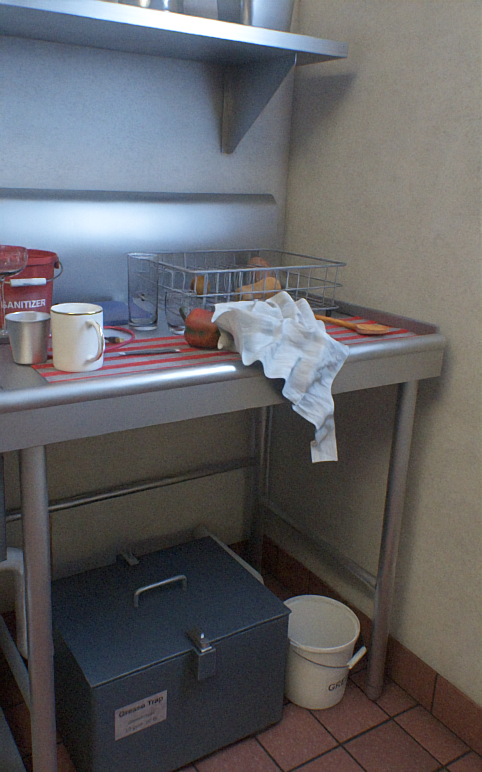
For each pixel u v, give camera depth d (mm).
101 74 1544
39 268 1338
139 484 1793
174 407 1098
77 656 1344
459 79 1375
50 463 1730
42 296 1365
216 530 2083
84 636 1400
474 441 1449
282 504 2091
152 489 1917
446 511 1538
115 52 1547
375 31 1548
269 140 1816
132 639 1396
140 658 1344
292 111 1826
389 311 1609
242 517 2126
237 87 1678
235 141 1713
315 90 1740
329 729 1596
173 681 1375
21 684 1270
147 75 1599
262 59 1578
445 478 1528
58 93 1506
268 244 1842
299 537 2036
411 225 1523
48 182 1544
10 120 1469
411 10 1456
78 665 1322
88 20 1230
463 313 1432
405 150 1514
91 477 1803
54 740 1202
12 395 953
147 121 1628
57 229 1532
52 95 1501
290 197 1875
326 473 1887
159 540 1978
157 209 1645
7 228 1476
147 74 1598
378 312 1539
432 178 1460
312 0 1710
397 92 1514
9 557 1357
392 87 1525
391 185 1560
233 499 2087
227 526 2103
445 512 1541
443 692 1606
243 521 2133
